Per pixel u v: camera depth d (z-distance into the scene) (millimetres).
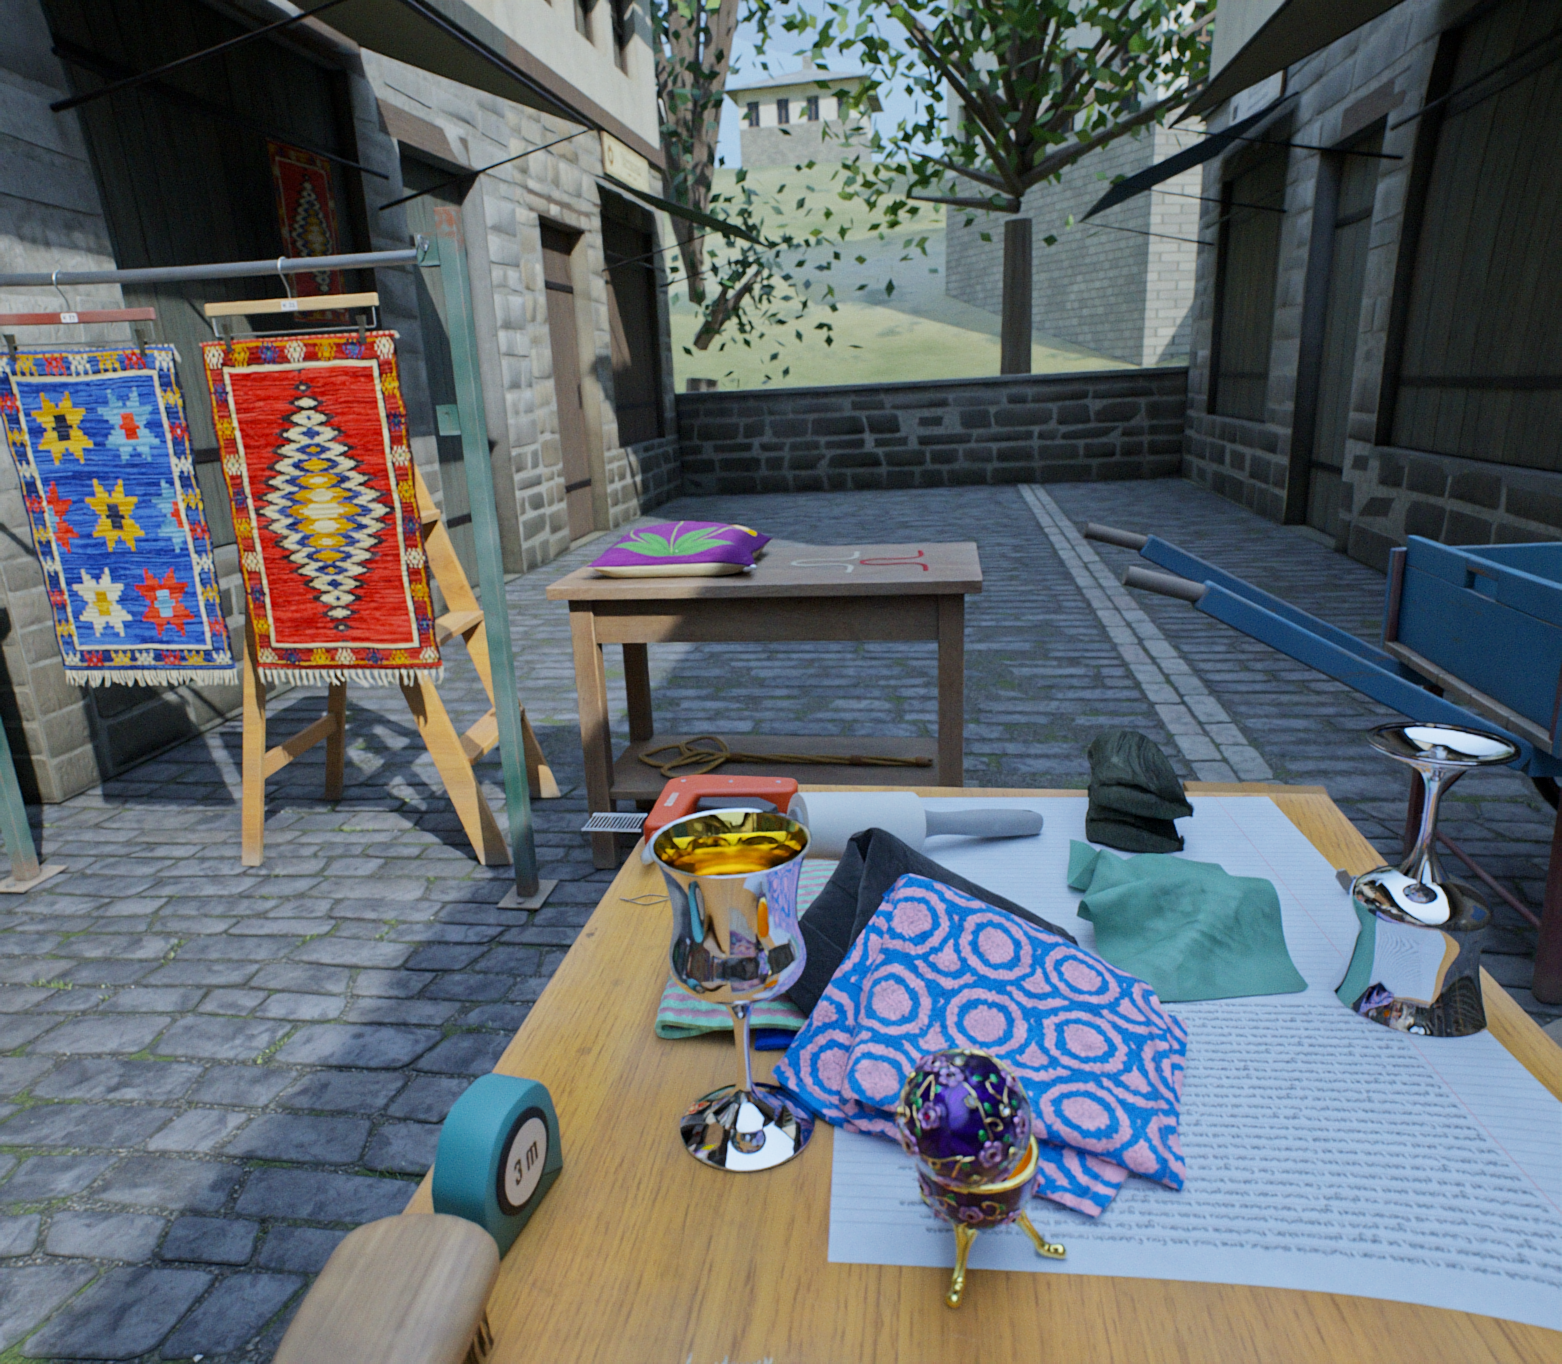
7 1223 1605
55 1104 1855
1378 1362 438
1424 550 2240
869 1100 555
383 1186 1615
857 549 2692
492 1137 489
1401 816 2697
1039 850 889
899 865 693
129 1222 1578
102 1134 1767
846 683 4078
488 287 6374
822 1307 467
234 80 4191
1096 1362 437
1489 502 4471
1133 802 861
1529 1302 467
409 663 2382
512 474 6672
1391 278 5457
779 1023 641
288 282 4511
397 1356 392
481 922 2394
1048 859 873
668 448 10443
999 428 10299
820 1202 526
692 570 2409
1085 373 10008
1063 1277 477
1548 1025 1818
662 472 10206
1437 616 2183
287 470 2301
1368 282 5743
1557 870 1866
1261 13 7848
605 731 2532
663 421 10317
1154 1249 489
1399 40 5538
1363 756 3107
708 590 2337
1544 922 1907
